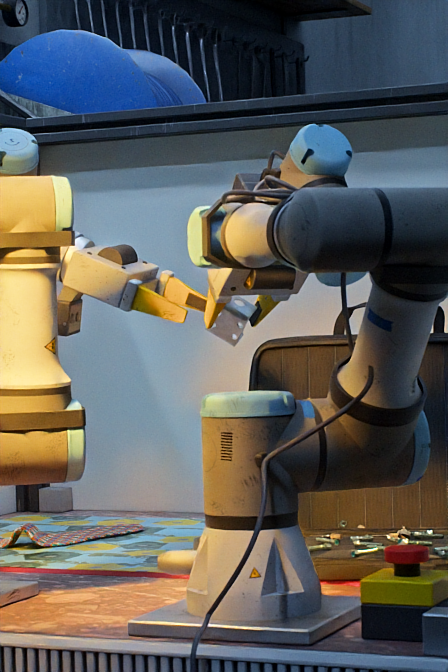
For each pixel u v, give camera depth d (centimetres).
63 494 256.7
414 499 213.8
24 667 156.0
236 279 184.9
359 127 239.0
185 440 251.5
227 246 163.0
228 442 156.1
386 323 153.7
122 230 254.9
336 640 151.0
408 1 538.9
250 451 155.7
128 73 265.9
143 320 253.8
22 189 173.7
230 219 162.7
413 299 151.2
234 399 156.0
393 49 521.7
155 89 278.3
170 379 252.2
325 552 197.2
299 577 156.2
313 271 146.5
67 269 195.3
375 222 145.5
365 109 234.3
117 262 195.9
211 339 249.3
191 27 360.1
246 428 155.7
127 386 255.2
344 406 158.3
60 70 270.4
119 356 255.7
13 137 194.4
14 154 192.1
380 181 237.9
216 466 157.1
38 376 174.5
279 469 156.6
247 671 146.8
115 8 326.5
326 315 241.8
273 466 156.3
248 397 155.9
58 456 175.0
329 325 241.6
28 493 259.3
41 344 175.2
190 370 250.8
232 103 242.6
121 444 255.9
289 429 157.3
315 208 144.3
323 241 143.9
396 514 213.7
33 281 174.4
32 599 177.9
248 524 155.9
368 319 155.4
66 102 270.1
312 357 218.4
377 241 145.8
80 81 269.1
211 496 157.8
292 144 173.8
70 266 195.0
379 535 209.0
